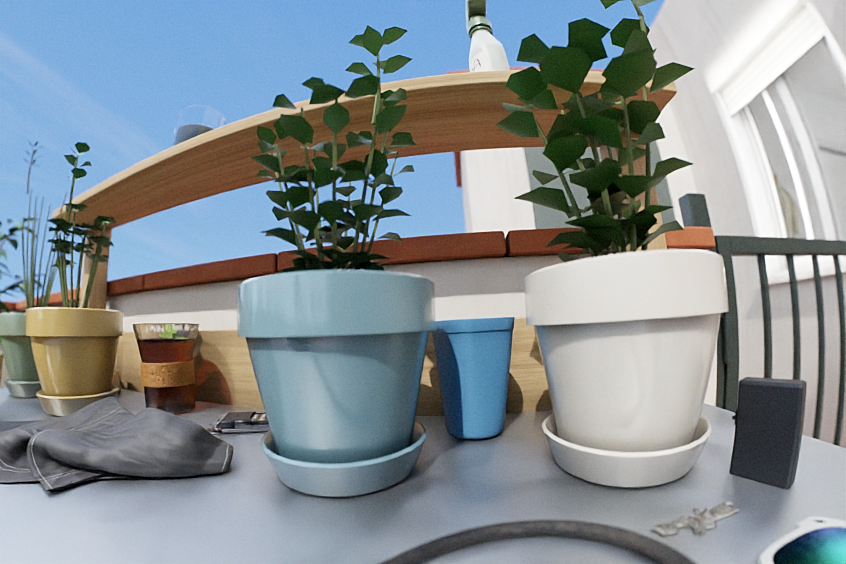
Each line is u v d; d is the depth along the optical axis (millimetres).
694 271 116
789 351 865
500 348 243
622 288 129
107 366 281
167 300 485
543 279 166
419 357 187
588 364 148
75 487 113
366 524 132
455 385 243
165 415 169
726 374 352
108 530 90
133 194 386
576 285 146
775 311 960
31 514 75
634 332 130
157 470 148
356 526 130
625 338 132
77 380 239
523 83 184
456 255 388
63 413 221
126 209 430
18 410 204
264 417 283
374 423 164
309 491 156
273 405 163
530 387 314
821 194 679
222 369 376
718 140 1191
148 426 159
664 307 119
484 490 160
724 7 777
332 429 156
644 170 306
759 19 626
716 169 1267
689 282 116
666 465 122
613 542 94
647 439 131
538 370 314
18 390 246
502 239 378
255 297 154
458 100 284
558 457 170
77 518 88
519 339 320
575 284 146
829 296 646
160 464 150
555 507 133
